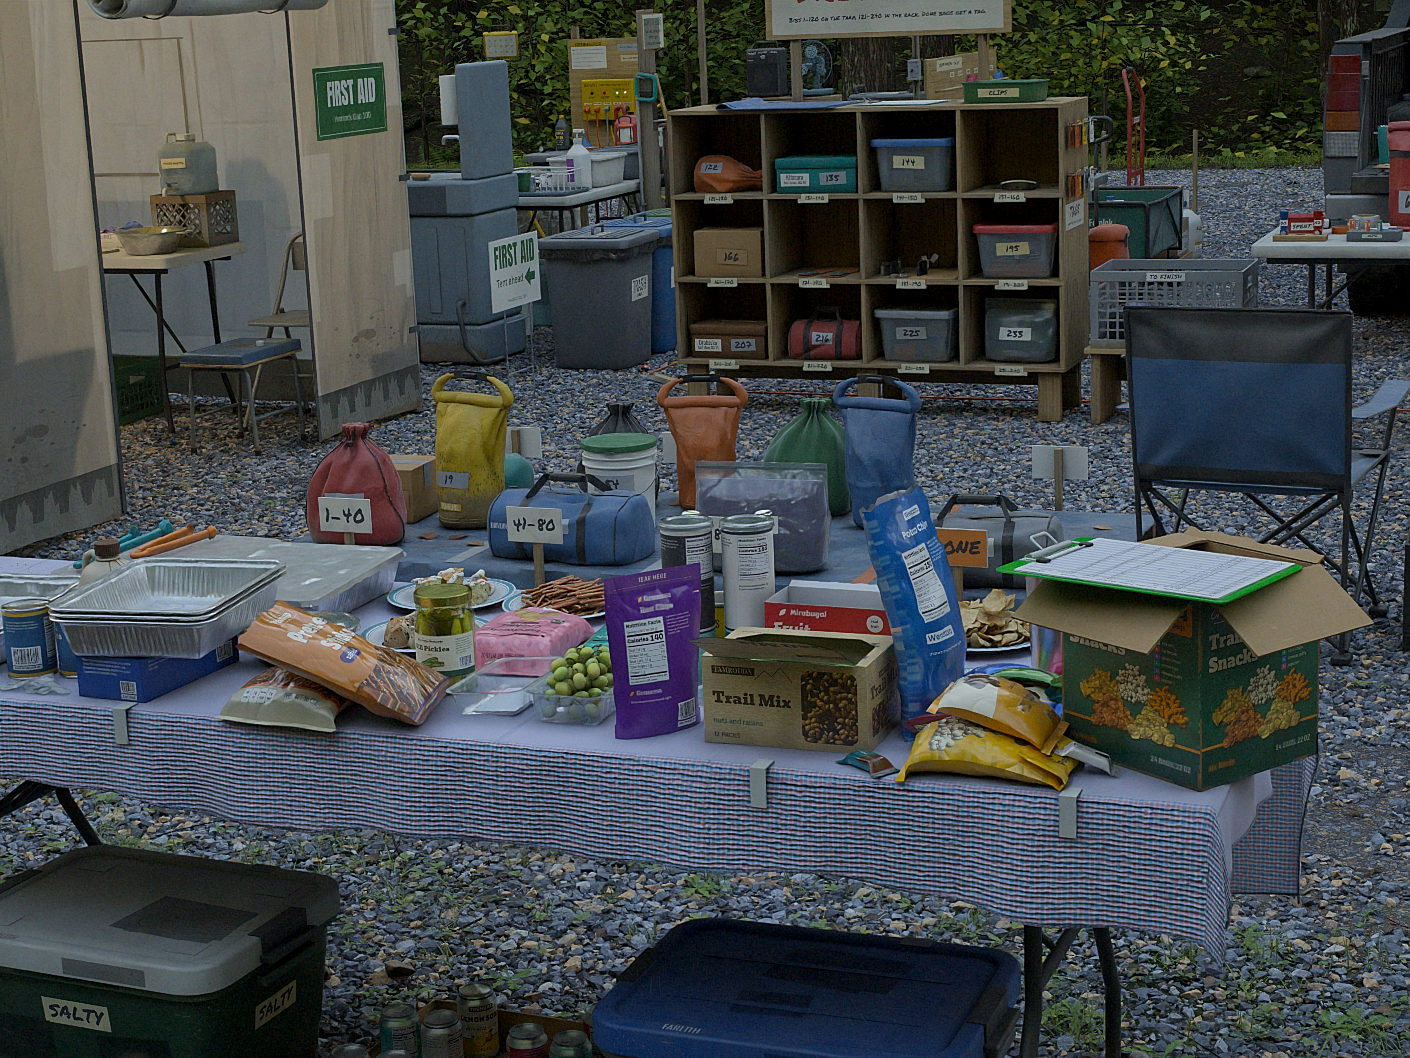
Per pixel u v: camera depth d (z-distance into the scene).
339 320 9.496
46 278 7.778
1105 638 2.893
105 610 3.437
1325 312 5.706
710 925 3.722
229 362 9.225
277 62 10.097
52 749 3.526
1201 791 2.927
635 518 6.695
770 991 3.477
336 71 9.386
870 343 9.573
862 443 6.956
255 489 8.684
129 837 5.060
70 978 3.740
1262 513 7.679
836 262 9.930
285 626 3.334
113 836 5.108
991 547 6.217
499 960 4.370
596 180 12.160
